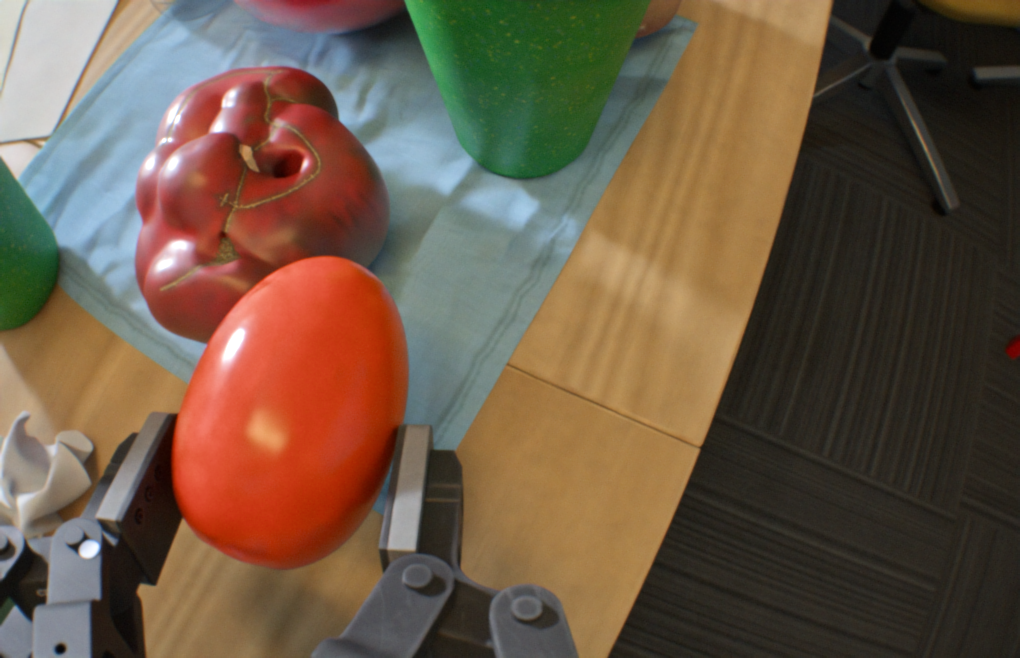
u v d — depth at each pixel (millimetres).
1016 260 1058
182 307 182
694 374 220
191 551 199
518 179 248
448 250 238
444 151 253
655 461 210
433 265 235
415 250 238
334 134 204
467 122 218
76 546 111
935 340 1000
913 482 912
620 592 194
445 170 250
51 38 294
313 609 193
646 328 226
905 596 844
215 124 199
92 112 270
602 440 213
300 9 226
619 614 192
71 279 237
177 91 271
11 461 185
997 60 1271
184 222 183
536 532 202
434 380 220
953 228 1084
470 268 235
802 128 259
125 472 131
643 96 263
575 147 233
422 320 228
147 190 193
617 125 257
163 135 202
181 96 206
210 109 202
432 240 239
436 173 250
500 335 225
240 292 180
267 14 232
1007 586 830
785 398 972
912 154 1147
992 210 1100
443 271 234
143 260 195
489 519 204
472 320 228
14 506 183
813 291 1038
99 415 217
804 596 858
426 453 141
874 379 979
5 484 182
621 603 193
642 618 859
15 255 202
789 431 953
